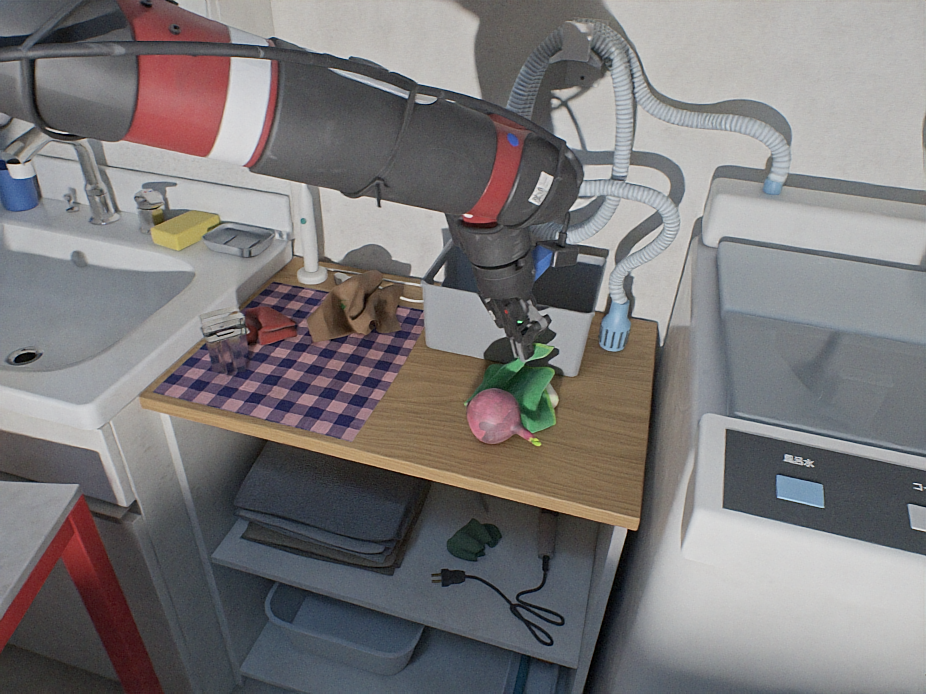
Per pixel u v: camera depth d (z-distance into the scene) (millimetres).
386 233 1209
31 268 1294
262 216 1233
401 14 995
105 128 402
